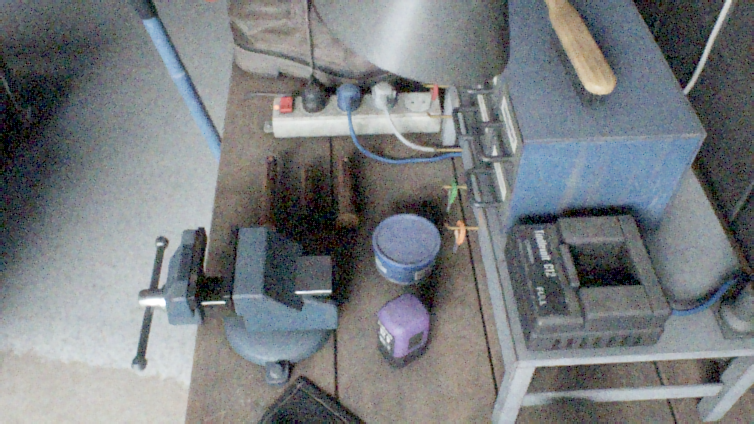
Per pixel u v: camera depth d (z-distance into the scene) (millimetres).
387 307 772
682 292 693
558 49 711
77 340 1814
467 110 843
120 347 1801
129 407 1691
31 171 2226
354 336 845
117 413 1681
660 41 1199
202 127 1652
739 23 960
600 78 633
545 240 671
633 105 663
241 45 1151
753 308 638
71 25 2774
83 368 1760
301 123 1057
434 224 965
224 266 914
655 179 681
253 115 1117
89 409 1687
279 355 808
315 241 944
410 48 345
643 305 613
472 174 775
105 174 2220
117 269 1969
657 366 823
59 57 2632
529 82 686
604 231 670
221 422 770
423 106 1070
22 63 2605
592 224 676
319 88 1044
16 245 2024
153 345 1806
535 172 663
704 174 1070
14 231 2059
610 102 666
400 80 1180
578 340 631
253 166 1039
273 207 949
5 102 2201
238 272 753
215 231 954
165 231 2063
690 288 696
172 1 2895
